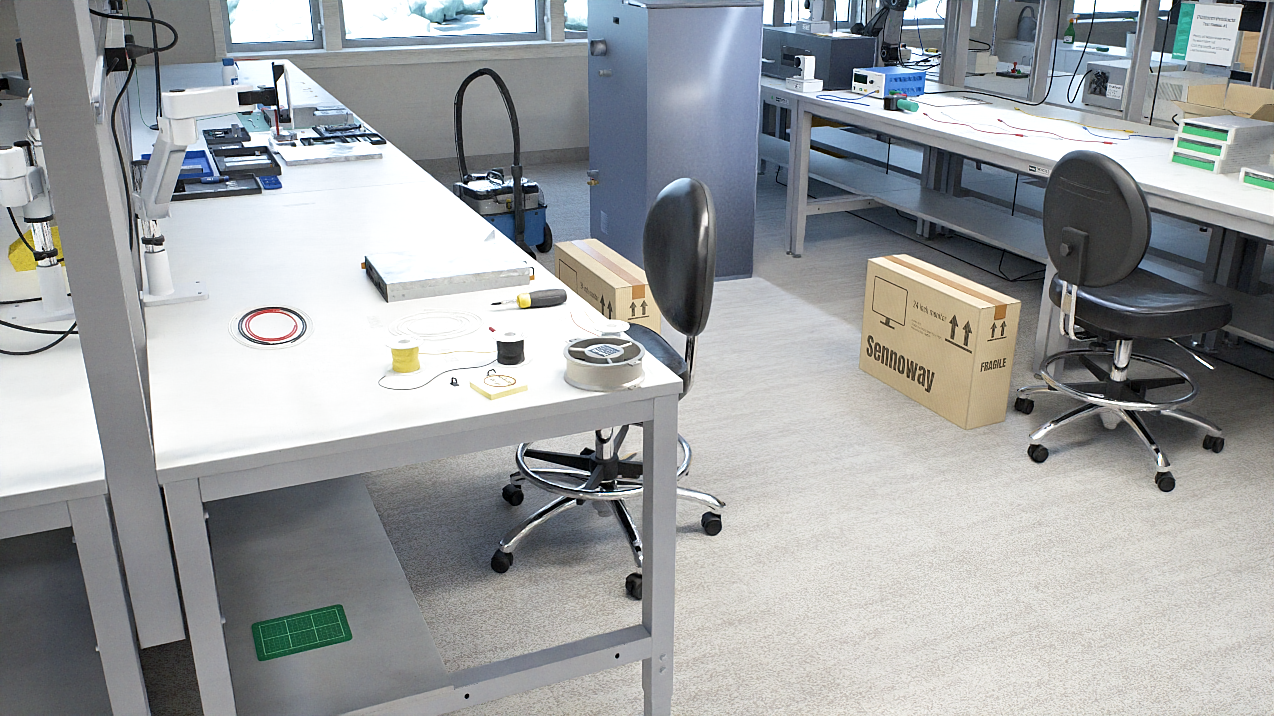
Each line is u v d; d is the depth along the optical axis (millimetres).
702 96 4939
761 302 5014
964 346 3691
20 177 1899
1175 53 4444
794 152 5523
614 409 1995
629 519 2903
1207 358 4389
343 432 1814
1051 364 4103
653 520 2116
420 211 3194
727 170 5108
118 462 1682
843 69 5484
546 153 7834
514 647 2625
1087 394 3426
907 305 3939
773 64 5926
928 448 3628
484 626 2703
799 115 5429
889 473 3462
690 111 4945
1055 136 4360
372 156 3887
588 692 2473
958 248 5858
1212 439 3582
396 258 2595
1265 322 3933
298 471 1789
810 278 5354
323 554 2470
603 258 4104
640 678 2520
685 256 2735
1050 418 3851
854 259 5659
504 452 3589
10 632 2194
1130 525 3168
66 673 2075
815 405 3947
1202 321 3292
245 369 2066
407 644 2164
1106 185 3174
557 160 7886
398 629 2209
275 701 2004
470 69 7417
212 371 2056
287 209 3211
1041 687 2495
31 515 1641
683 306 2774
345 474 1824
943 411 3845
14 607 2274
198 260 2727
